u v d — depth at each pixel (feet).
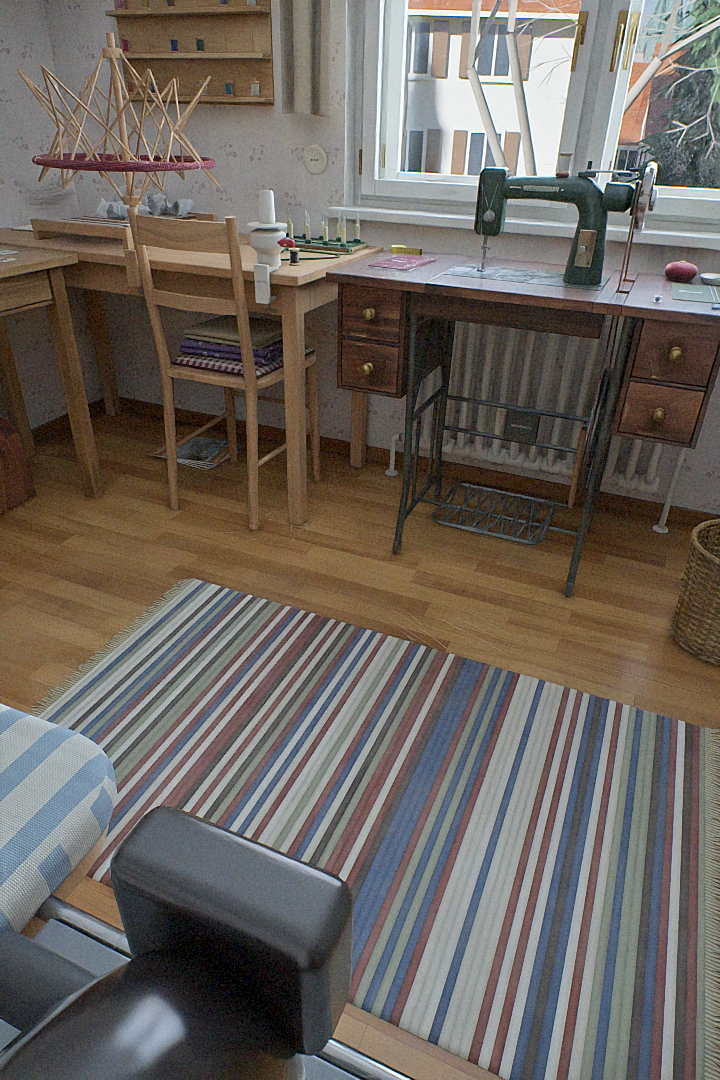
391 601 5.989
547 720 4.808
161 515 7.170
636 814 4.165
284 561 6.486
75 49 7.540
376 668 5.218
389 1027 3.163
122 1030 0.258
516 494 6.941
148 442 8.767
